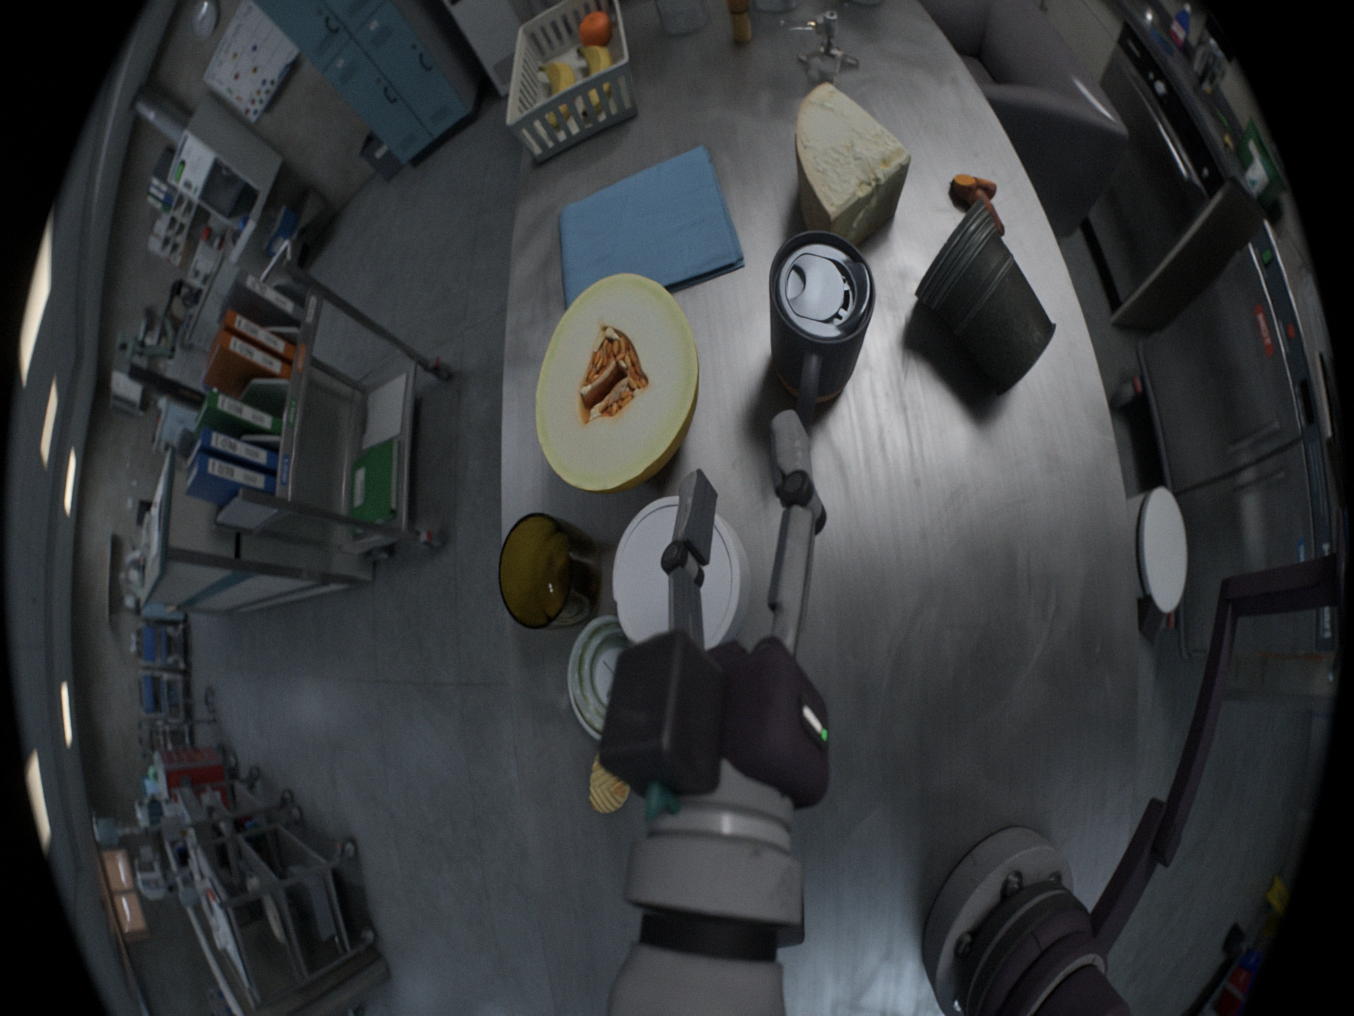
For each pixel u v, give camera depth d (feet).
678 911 0.338
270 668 6.168
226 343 1.973
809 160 1.015
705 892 0.234
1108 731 0.821
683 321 1.028
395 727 4.891
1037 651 0.947
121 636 5.604
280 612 6.126
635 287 1.074
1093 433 0.932
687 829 0.274
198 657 8.572
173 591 3.174
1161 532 1.685
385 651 5.050
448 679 4.696
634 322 1.062
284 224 5.823
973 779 0.966
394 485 4.358
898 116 1.211
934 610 1.056
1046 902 0.600
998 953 0.615
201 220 4.378
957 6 1.892
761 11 1.435
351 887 5.008
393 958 4.653
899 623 1.080
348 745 5.172
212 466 1.924
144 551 2.217
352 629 5.309
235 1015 1.662
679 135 1.434
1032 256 1.032
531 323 1.492
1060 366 0.985
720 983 0.205
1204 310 1.171
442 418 5.137
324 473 4.409
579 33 1.543
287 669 5.905
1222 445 1.243
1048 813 0.866
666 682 0.277
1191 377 1.580
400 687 4.915
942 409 1.098
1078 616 0.910
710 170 1.346
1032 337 0.794
